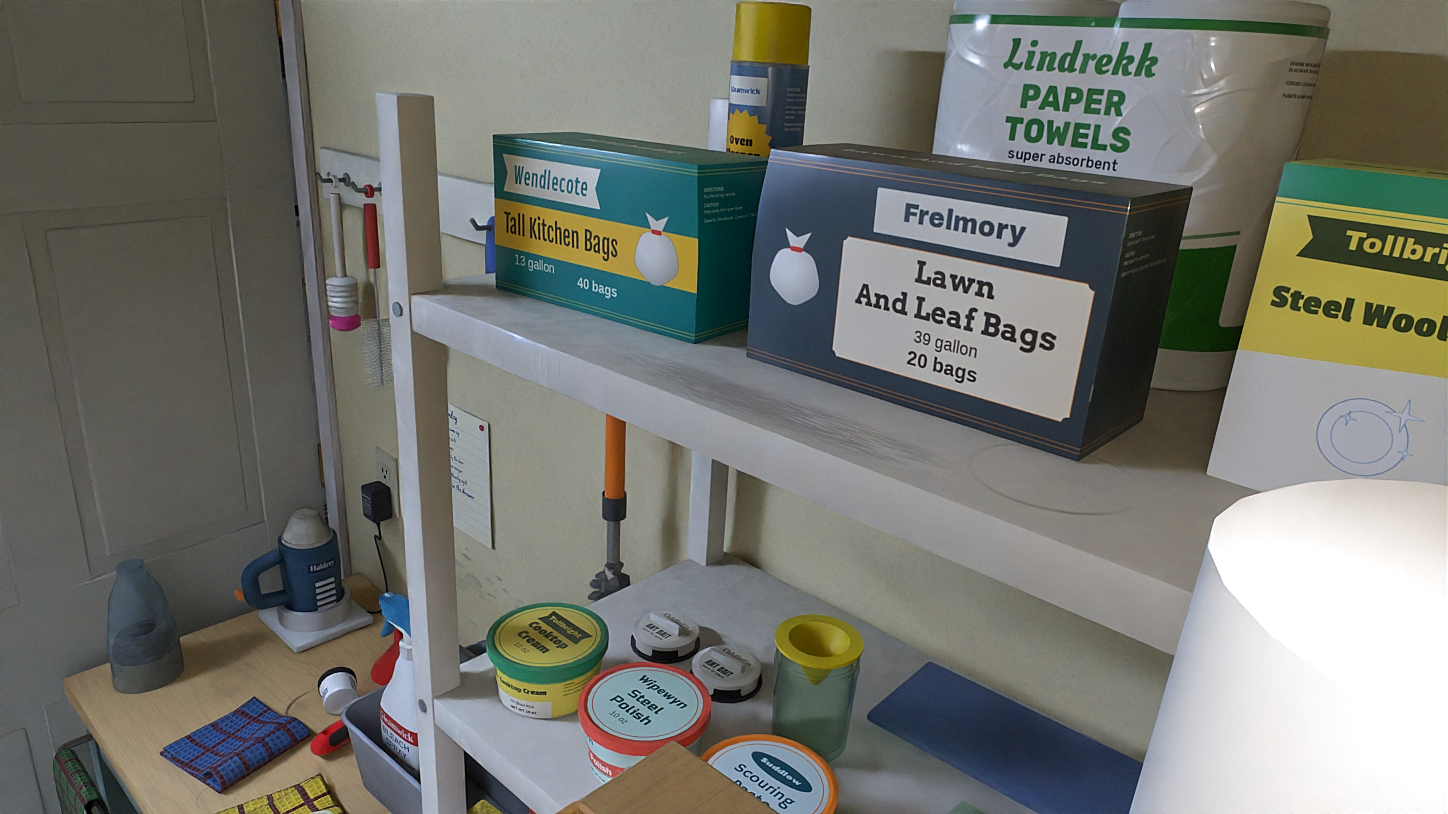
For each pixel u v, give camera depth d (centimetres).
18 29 130.7
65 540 151.9
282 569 161.1
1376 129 61.2
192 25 148.2
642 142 70.5
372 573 181.5
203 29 149.5
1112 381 47.9
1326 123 63.0
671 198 60.9
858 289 53.8
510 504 142.4
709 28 96.7
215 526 171.9
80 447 150.9
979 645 90.7
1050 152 59.9
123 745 137.1
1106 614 38.5
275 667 155.8
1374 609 7.7
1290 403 43.5
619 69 106.8
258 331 168.2
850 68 86.6
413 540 78.7
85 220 143.4
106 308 148.2
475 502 148.3
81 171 140.7
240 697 148.4
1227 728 8.1
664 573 105.3
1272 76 52.5
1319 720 7.2
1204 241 55.6
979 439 49.6
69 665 157.3
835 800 66.7
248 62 155.3
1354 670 7.0
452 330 67.8
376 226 143.7
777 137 78.9
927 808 74.2
